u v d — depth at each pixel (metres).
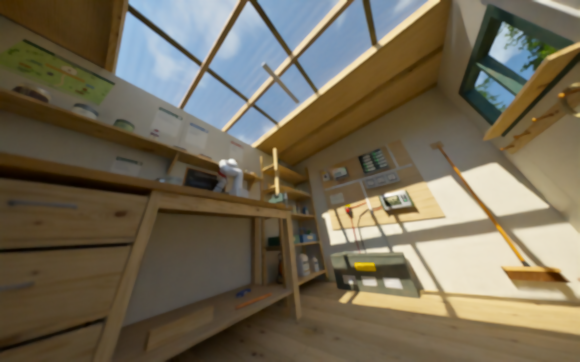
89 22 1.044
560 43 0.738
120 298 0.540
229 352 0.840
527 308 0.992
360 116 2.263
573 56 0.713
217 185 1.485
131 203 0.653
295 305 1.148
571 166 0.926
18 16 0.975
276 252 1.930
